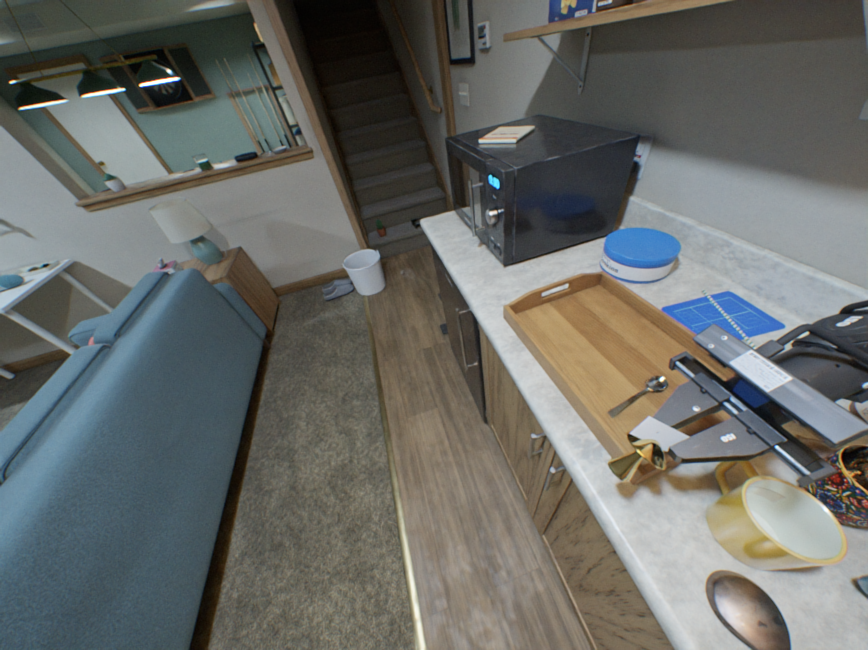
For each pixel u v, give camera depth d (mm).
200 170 1977
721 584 340
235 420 1450
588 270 819
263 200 2134
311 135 1968
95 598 740
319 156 2058
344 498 1315
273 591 1112
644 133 800
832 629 311
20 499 699
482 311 761
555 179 737
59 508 730
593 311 689
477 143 902
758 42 541
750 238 646
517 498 1213
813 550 317
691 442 300
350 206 2325
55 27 3134
